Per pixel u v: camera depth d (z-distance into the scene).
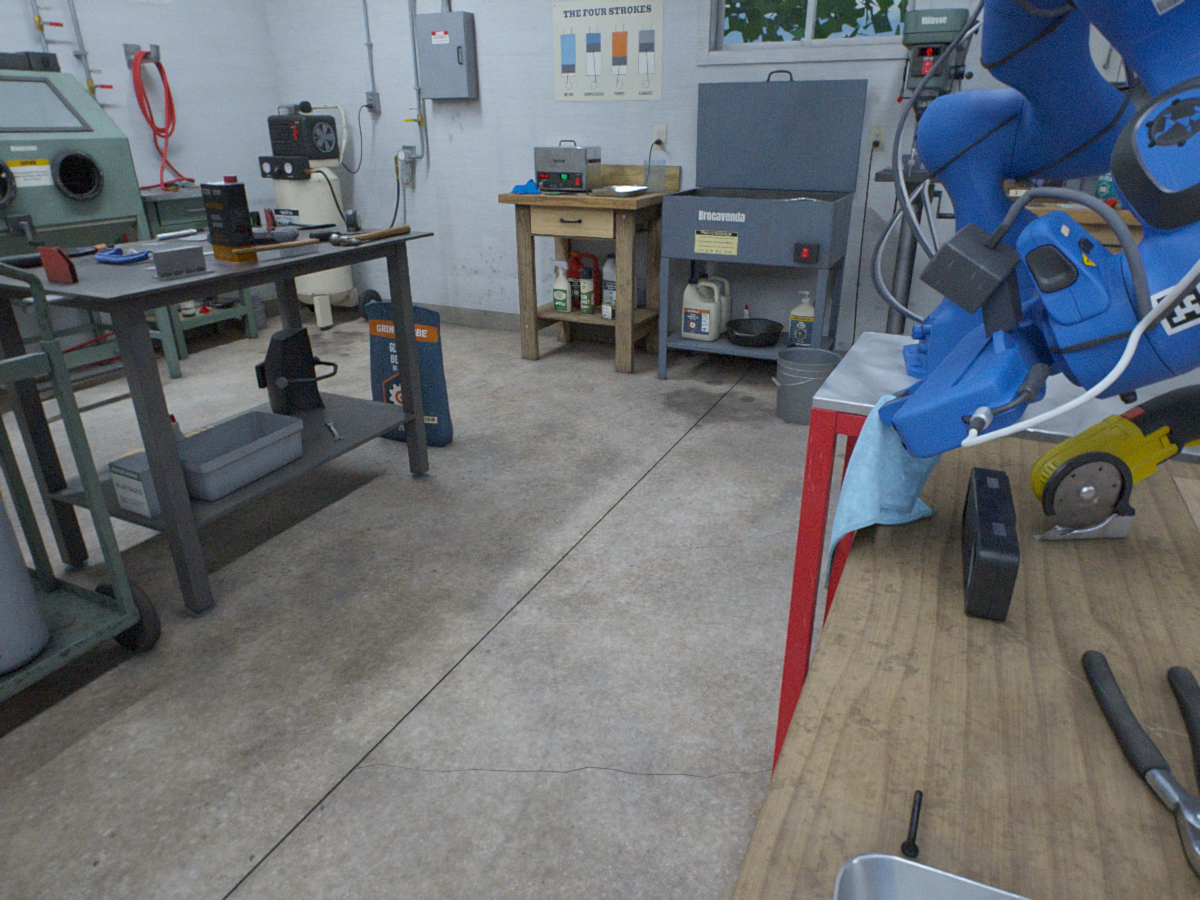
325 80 4.664
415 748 1.579
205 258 2.029
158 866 1.330
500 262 4.586
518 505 2.575
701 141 3.779
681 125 3.846
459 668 1.809
